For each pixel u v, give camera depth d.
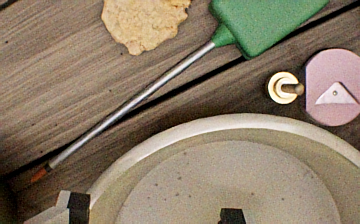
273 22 0.321
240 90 0.355
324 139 0.272
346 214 0.344
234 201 0.356
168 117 0.357
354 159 0.273
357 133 0.358
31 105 0.356
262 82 0.355
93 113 0.356
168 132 0.273
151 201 0.356
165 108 0.356
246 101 0.356
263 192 0.356
